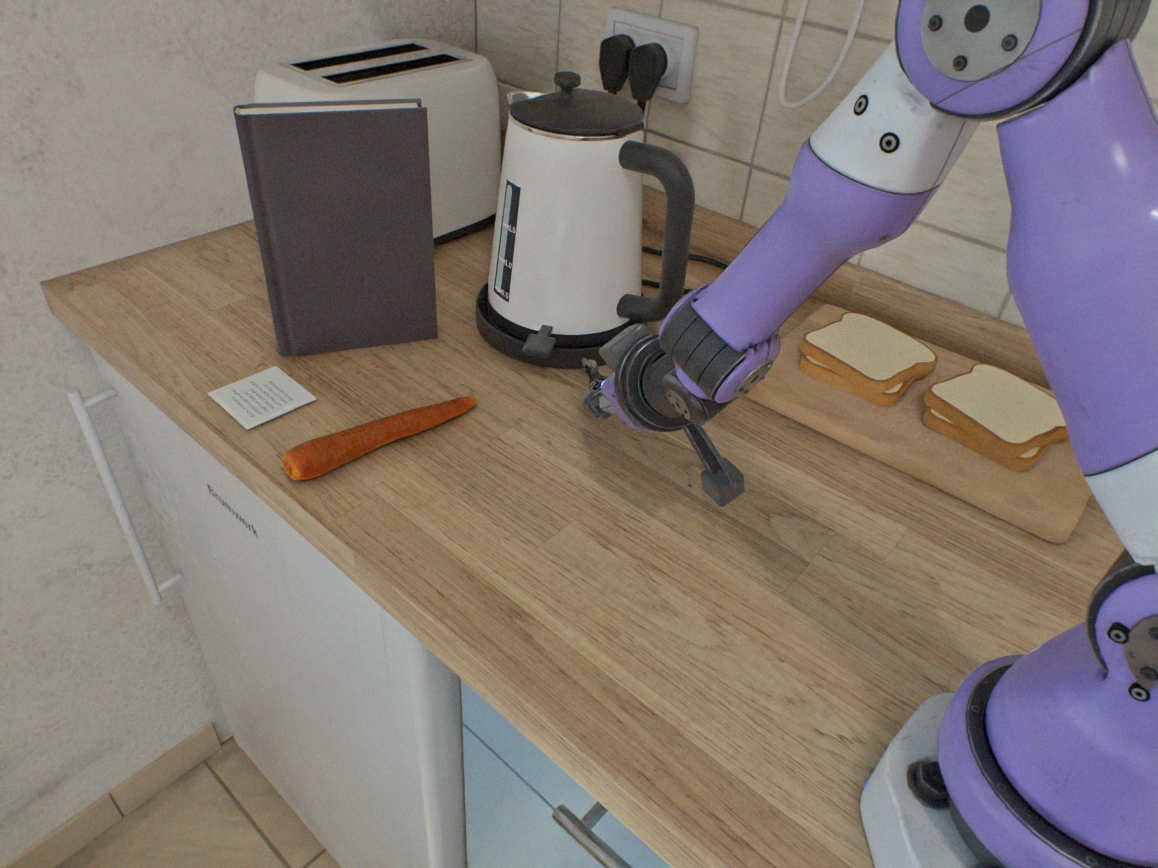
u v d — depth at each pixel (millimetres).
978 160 753
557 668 507
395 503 613
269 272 702
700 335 413
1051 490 646
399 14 1006
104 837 1269
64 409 918
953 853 384
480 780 716
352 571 589
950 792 374
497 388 739
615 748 467
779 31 827
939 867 379
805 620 549
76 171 814
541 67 1054
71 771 1176
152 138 854
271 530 716
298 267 704
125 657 1152
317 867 1253
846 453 696
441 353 779
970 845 385
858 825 440
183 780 1347
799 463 681
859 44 779
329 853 1220
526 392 737
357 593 637
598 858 508
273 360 752
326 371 743
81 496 984
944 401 689
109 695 1163
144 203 879
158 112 847
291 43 919
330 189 672
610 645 523
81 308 801
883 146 298
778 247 358
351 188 678
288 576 742
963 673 523
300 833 1291
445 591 549
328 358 760
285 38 911
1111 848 326
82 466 967
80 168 816
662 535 604
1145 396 260
